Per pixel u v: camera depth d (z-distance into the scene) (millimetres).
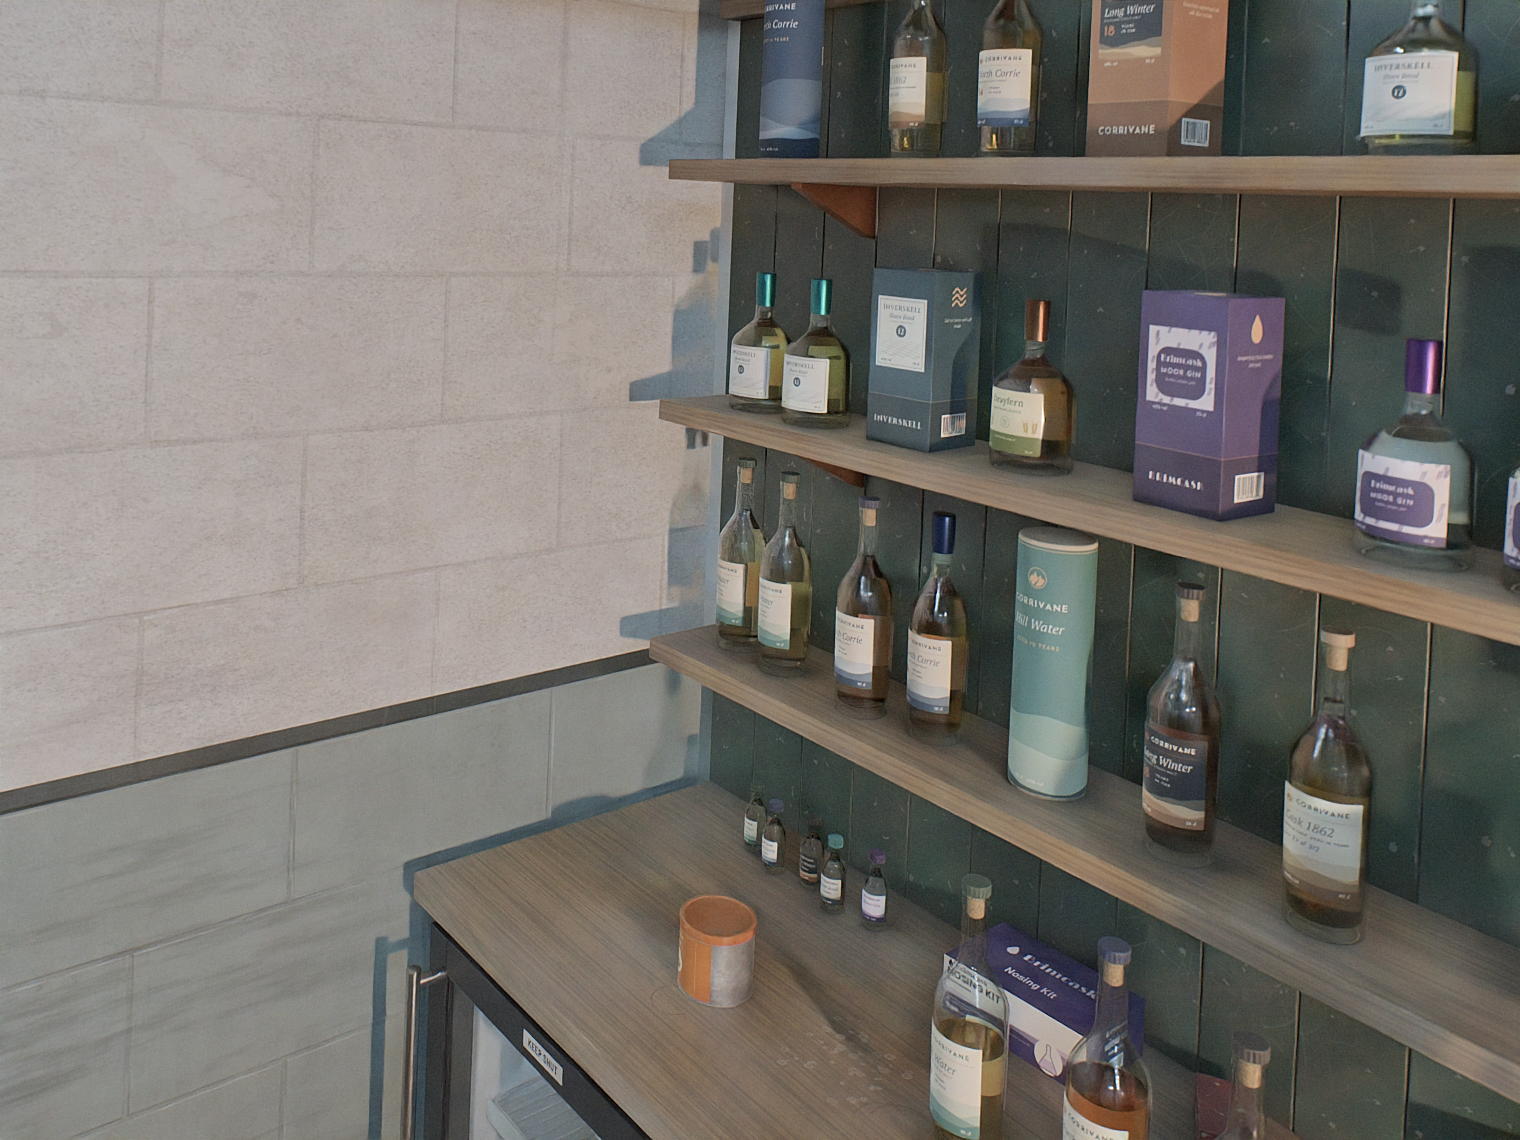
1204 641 1514
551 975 1655
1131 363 1598
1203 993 1507
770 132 1927
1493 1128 1265
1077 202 1665
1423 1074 1316
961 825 1794
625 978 1655
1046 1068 1501
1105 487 1497
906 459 1621
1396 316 1352
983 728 1731
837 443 1717
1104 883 1384
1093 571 1531
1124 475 1572
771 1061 1505
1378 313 1366
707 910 1658
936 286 1663
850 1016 1595
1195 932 1300
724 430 1903
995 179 1518
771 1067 1495
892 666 1902
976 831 1773
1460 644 1297
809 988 1649
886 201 1930
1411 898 1329
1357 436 1381
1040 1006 1517
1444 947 1245
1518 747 1254
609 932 1757
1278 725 1443
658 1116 1417
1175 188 1366
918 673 1679
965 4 1818
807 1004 1616
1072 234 1670
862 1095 1454
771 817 2106
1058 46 1693
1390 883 1345
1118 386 1612
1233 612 1487
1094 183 1411
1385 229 1362
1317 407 1415
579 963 1683
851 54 1994
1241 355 1353
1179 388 1386
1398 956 1226
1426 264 1330
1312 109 1426
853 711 1772
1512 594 1117
